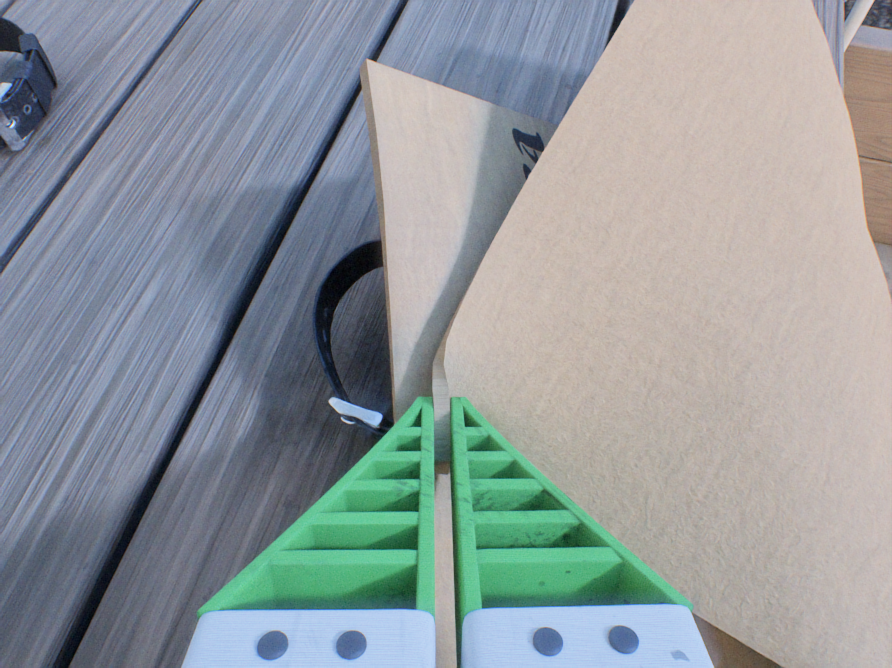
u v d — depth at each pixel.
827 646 0.127
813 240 0.161
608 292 0.159
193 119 0.265
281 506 0.187
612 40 0.172
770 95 0.174
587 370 0.158
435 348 0.163
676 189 0.164
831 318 0.155
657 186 0.164
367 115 0.168
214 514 0.187
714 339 0.154
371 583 0.104
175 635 0.172
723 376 0.151
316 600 0.105
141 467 0.195
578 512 0.114
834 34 0.271
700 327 0.155
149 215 0.242
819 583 0.132
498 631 0.089
